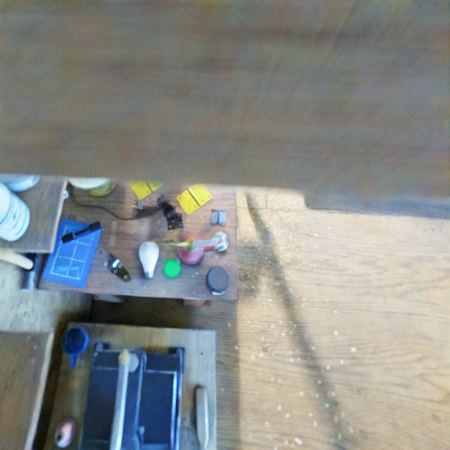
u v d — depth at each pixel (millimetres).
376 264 2152
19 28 94
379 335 2004
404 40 90
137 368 1185
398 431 1859
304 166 157
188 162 160
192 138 141
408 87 106
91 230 1293
